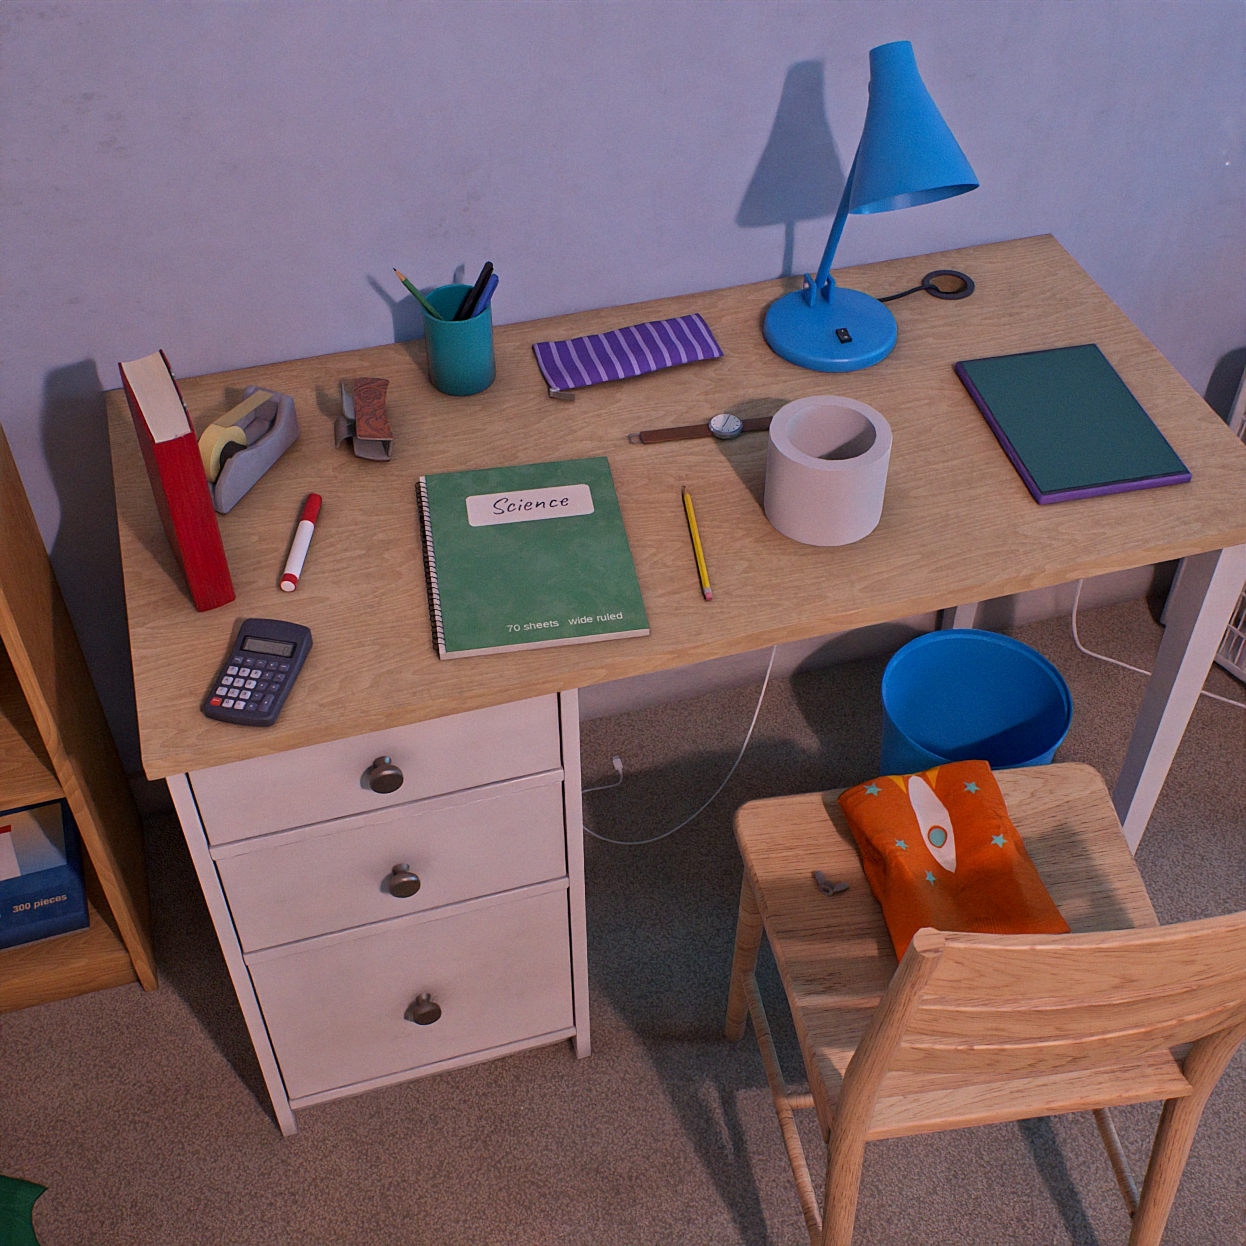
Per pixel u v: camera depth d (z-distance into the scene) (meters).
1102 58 1.901
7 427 1.820
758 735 2.427
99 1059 2.038
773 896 1.660
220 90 1.621
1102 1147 1.949
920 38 1.811
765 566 1.595
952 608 2.441
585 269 1.897
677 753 2.402
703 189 1.867
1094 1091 1.501
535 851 1.707
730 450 1.727
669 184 1.849
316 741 1.458
